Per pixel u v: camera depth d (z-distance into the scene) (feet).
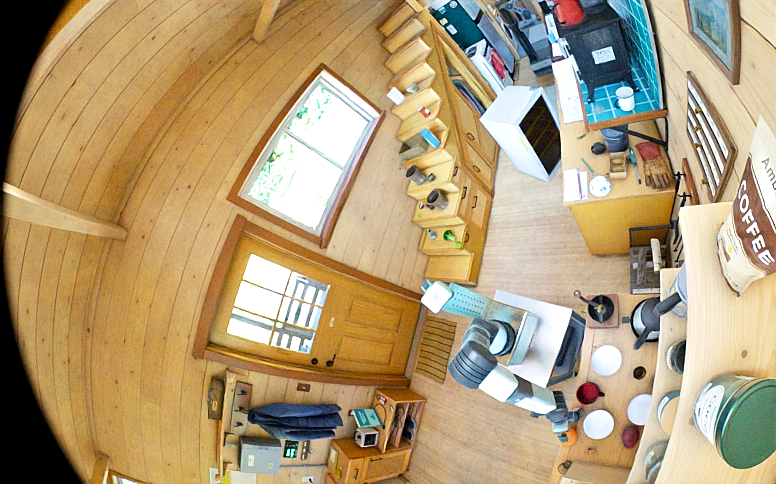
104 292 1.842
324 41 6.295
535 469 4.099
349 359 6.772
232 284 4.593
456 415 6.230
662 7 1.126
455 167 7.666
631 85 2.797
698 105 1.256
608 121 3.022
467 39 10.084
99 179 1.561
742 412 0.210
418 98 7.597
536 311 3.836
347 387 6.166
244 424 3.703
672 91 1.920
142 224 2.789
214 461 2.709
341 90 7.080
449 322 8.014
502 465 4.626
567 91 5.108
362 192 7.331
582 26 2.357
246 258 4.940
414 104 7.932
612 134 3.386
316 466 4.679
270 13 3.817
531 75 11.033
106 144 1.521
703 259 0.718
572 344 4.707
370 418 5.971
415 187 8.407
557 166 7.726
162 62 2.093
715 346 0.542
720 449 0.202
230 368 3.928
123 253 2.365
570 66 5.385
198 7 2.081
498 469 4.613
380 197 7.827
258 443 3.650
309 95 6.417
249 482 3.107
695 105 1.314
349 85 7.013
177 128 3.355
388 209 8.034
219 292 4.099
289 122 5.972
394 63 8.118
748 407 0.202
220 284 4.100
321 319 6.277
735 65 0.533
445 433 6.102
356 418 5.697
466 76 9.166
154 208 3.031
